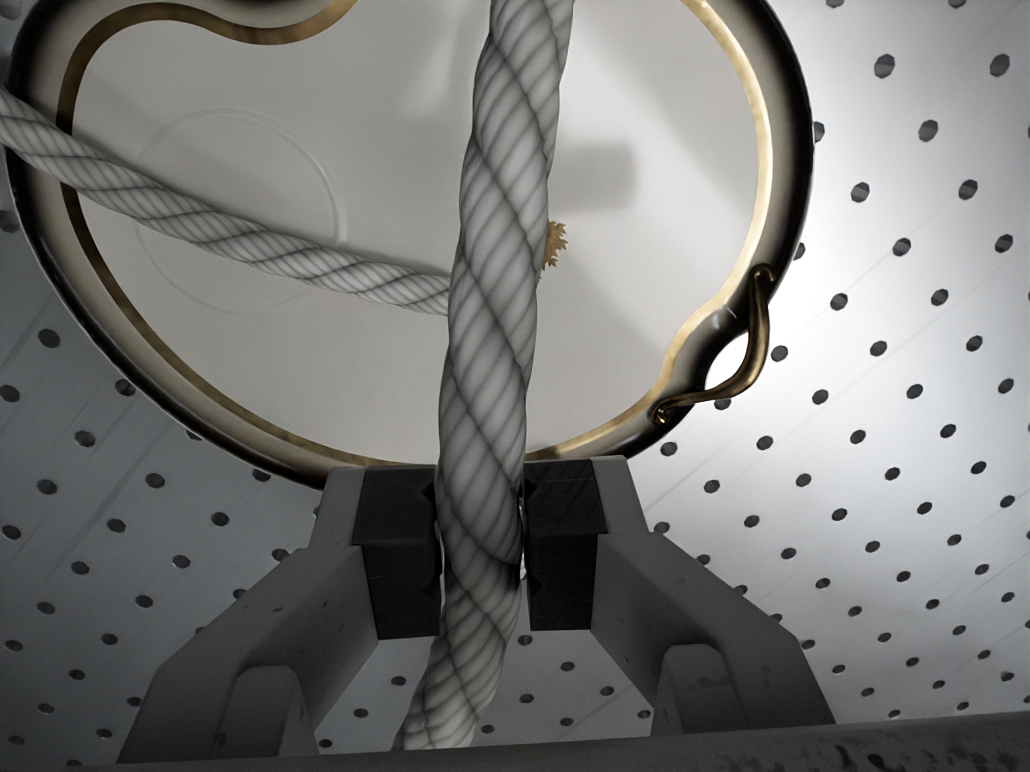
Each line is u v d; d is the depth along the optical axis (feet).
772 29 0.573
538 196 0.274
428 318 0.678
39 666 0.864
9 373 0.686
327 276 0.611
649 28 0.579
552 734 1.014
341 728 0.966
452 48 0.572
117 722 0.921
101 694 0.895
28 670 0.865
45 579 0.804
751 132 0.626
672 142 0.624
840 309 0.742
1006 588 0.967
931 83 0.643
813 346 0.759
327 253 0.610
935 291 0.767
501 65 0.277
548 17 0.286
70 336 0.675
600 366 0.720
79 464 0.740
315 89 0.576
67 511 0.765
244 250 0.588
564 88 0.594
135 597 0.828
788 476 0.838
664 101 0.607
